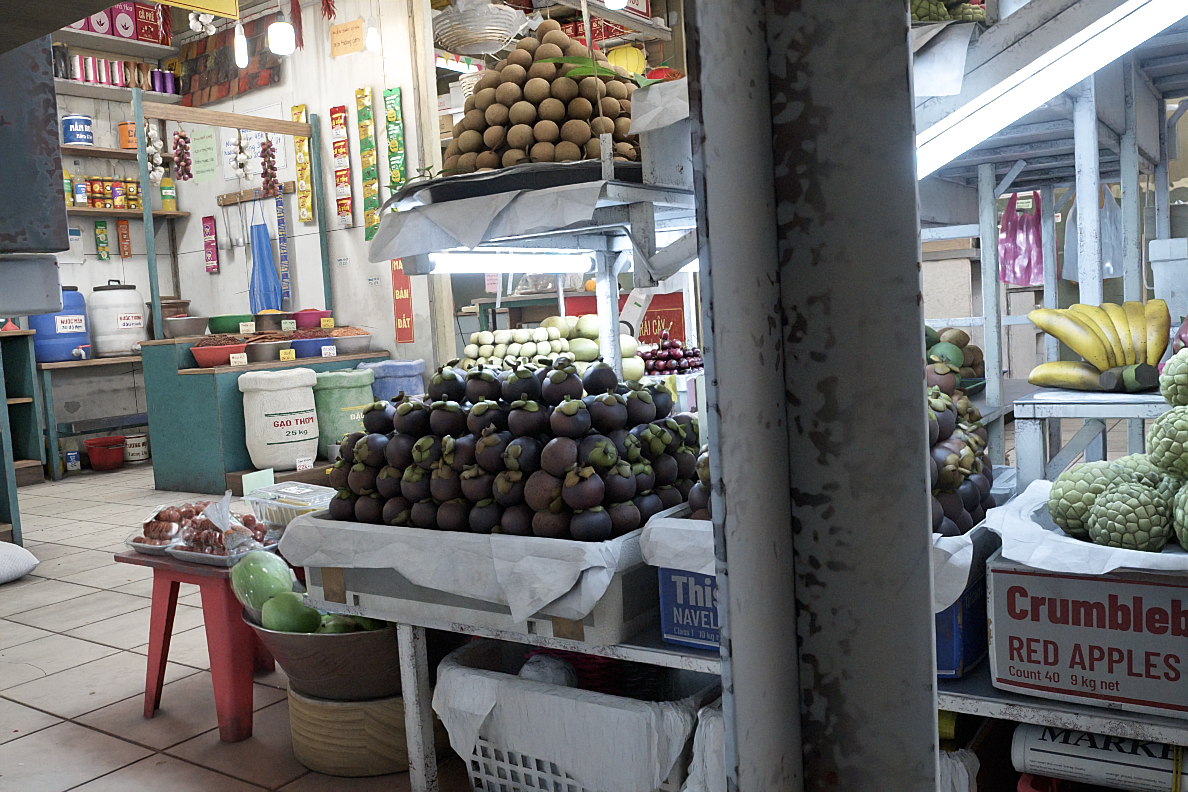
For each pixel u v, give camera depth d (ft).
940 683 3.356
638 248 4.317
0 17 0.860
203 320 15.572
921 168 3.647
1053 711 3.101
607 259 6.150
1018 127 5.741
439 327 16.810
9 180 1.053
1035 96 3.407
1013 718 3.170
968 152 6.710
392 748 5.184
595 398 4.451
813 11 0.614
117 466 18.705
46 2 0.832
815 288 0.632
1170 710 2.946
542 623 4.137
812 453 0.644
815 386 0.639
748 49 0.613
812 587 0.654
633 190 4.230
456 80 27.556
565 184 4.459
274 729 5.886
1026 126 5.717
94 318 18.635
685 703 4.012
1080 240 5.085
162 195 20.037
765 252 0.630
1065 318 3.897
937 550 3.246
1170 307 5.184
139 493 15.461
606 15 21.211
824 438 0.639
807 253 0.632
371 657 5.031
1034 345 17.659
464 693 4.470
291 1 16.999
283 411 14.297
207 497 14.657
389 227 4.679
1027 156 7.164
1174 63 6.835
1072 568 2.859
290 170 18.435
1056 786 3.579
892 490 0.618
